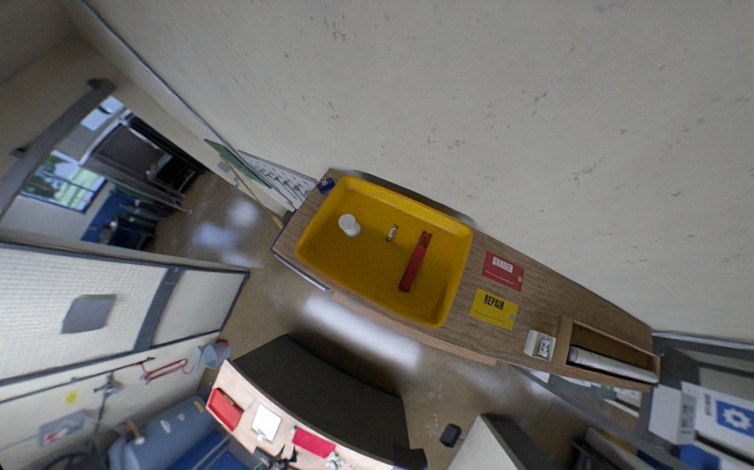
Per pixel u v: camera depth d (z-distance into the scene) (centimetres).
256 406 61.2
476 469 71.3
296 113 21.4
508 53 6.3
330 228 29.5
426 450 104.8
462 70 8.9
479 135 13.5
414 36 7.8
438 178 22.9
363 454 54.7
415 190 29.0
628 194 7.5
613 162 7.0
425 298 25.2
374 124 18.5
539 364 19.7
